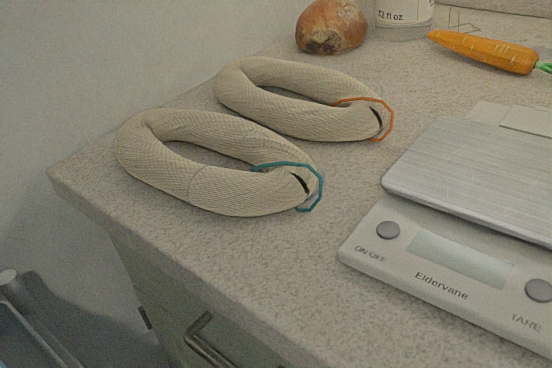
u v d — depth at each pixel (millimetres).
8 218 511
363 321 311
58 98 508
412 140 466
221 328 481
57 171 493
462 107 504
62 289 593
